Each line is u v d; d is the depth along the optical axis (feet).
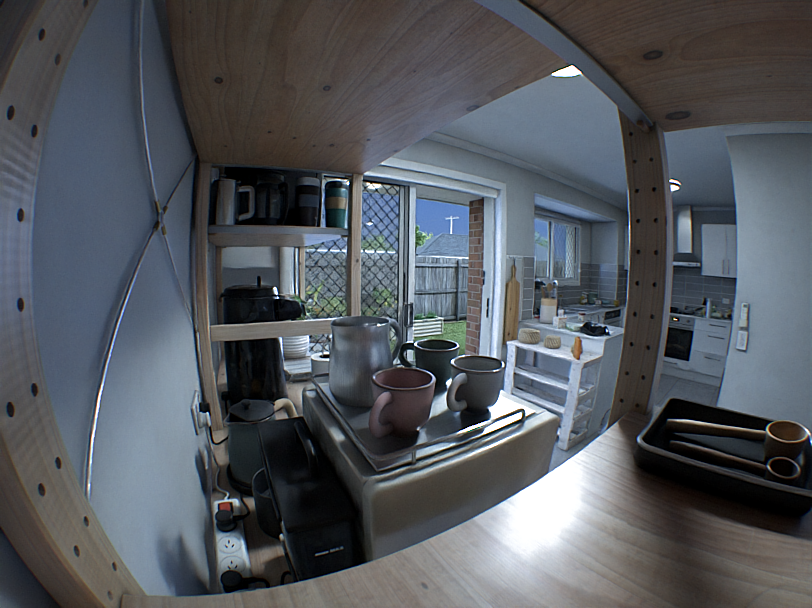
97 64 0.401
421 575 0.371
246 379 2.990
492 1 0.406
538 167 9.461
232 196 2.738
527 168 9.348
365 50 1.103
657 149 0.754
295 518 0.685
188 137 1.866
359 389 1.124
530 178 9.478
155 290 1.308
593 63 0.532
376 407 0.811
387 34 0.994
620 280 13.632
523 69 1.167
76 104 0.376
